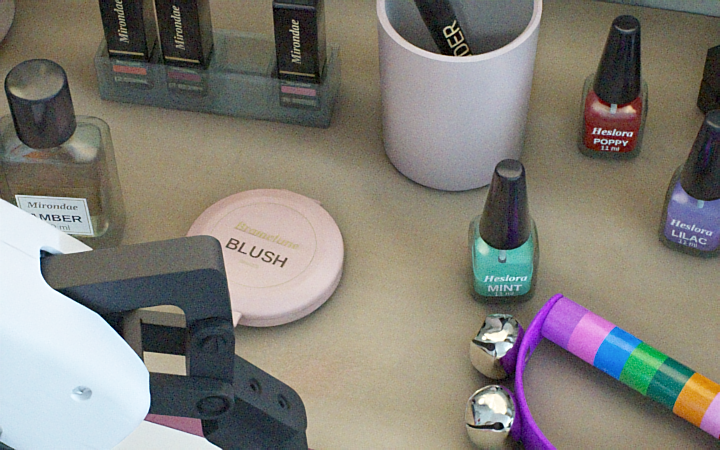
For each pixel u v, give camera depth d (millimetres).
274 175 829
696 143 744
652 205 806
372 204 815
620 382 746
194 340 450
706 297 772
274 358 763
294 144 841
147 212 818
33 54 888
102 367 430
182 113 857
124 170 835
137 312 470
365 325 771
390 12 785
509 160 724
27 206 777
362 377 754
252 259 776
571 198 811
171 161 838
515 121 790
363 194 819
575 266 786
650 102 846
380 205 814
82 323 431
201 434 726
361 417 741
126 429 443
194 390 457
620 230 798
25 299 419
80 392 433
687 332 761
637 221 801
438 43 786
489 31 814
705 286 776
